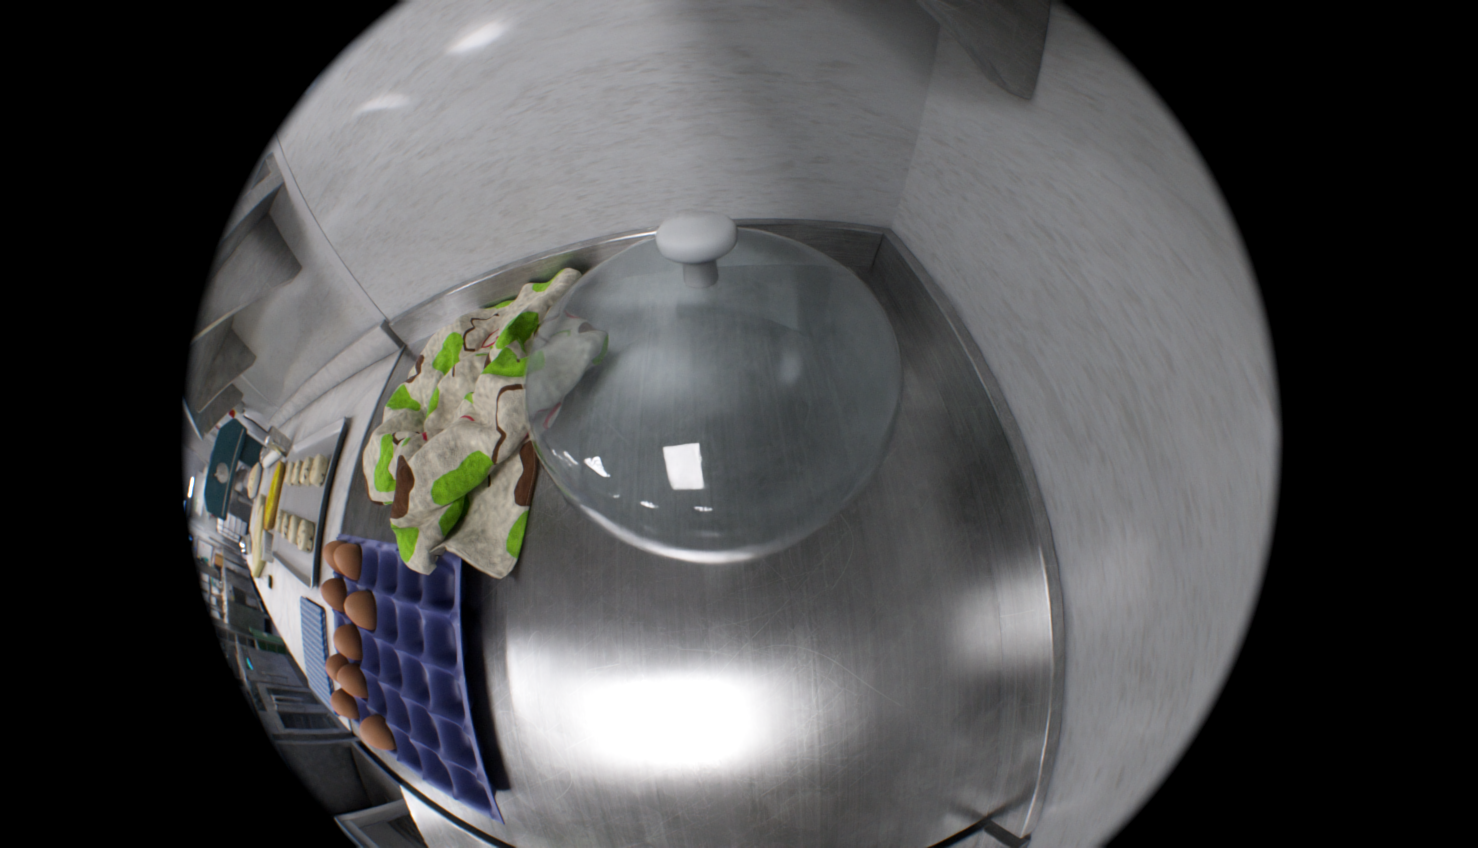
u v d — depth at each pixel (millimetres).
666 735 153
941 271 256
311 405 334
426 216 203
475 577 199
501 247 293
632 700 165
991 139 116
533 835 80
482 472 211
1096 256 79
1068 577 125
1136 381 73
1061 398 141
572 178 241
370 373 337
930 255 266
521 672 166
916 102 161
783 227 315
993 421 199
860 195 288
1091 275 89
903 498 227
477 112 123
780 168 262
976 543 206
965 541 207
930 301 261
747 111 199
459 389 258
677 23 100
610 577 206
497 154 181
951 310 245
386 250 207
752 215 319
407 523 168
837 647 181
